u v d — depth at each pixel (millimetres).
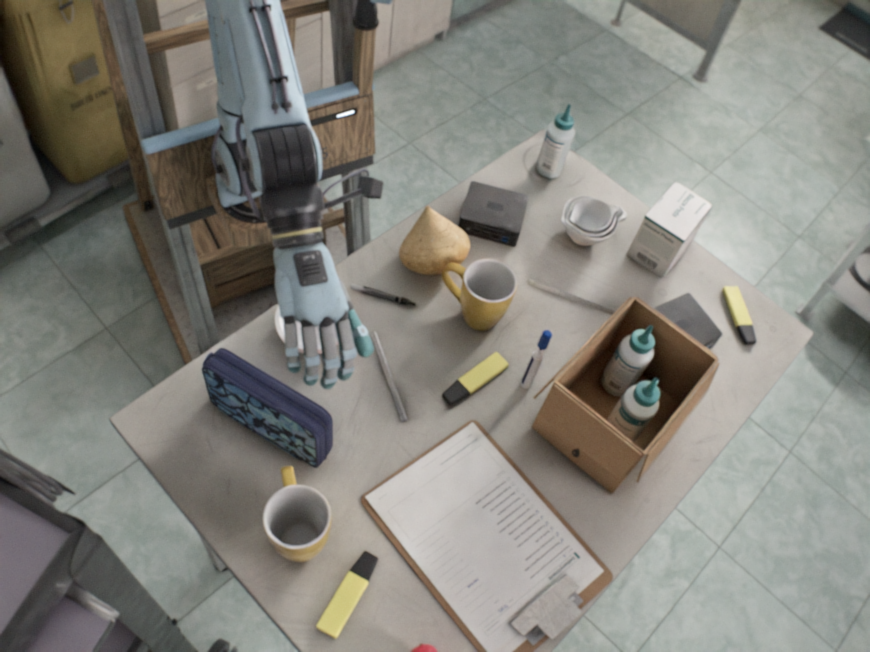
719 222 2598
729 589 1845
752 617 1808
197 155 1415
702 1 2869
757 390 1289
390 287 1328
